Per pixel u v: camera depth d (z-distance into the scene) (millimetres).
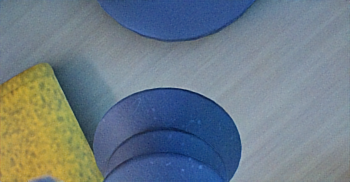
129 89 204
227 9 187
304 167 194
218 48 201
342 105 194
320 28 196
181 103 85
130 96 87
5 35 212
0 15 213
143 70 204
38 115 193
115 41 206
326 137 194
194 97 86
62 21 210
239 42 200
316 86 195
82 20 209
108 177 78
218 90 200
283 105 196
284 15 198
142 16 191
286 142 195
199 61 201
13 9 213
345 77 194
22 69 211
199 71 201
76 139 193
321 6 197
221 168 84
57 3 210
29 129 193
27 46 211
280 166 195
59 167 189
